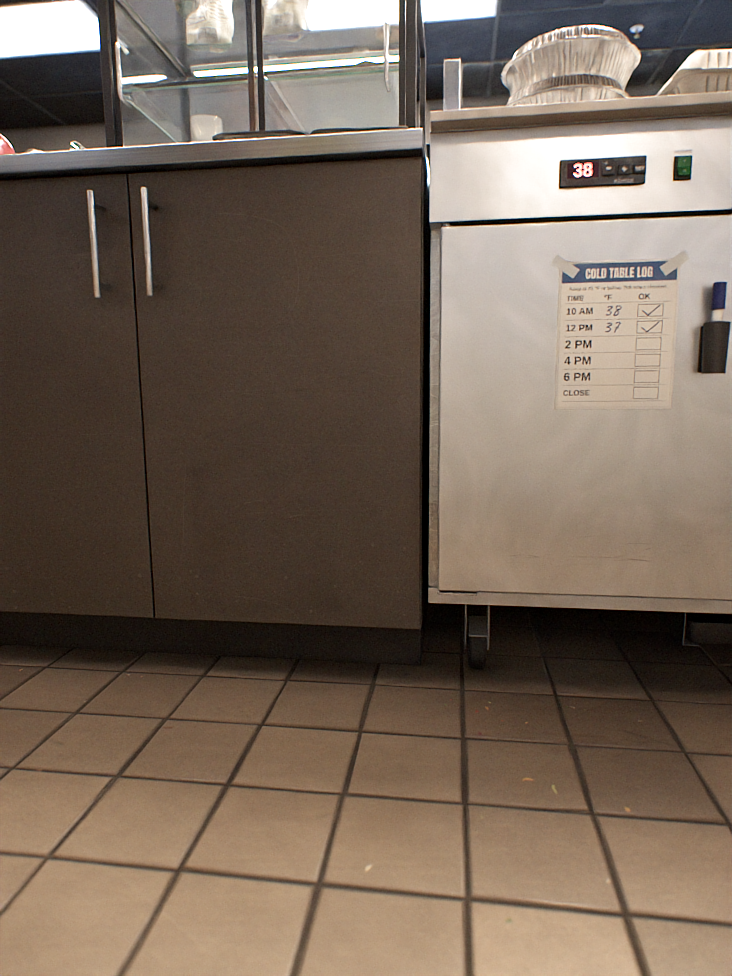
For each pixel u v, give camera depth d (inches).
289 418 44.12
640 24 166.60
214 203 42.58
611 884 27.55
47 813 32.51
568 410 41.45
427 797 33.51
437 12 159.47
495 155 39.71
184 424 45.22
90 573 48.02
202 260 43.27
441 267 41.18
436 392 44.35
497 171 39.84
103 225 43.83
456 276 41.12
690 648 51.66
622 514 41.98
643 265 39.47
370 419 43.37
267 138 40.67
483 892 27.19
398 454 43.47
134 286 44.36
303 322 42.98
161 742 38.83
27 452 47.20
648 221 39.11
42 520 47.89
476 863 28.82
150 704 43.49
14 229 44.73
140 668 49.05
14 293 45.45
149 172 42.87
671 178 38.58
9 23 162.43
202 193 42.59
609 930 25.26
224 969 23.74
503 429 42.19
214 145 41.17
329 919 25.92
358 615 45.63
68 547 47.93
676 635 46.76
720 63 37.39
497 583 43.82
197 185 42.55
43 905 26.75
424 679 46.77
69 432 46.51
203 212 42.77
